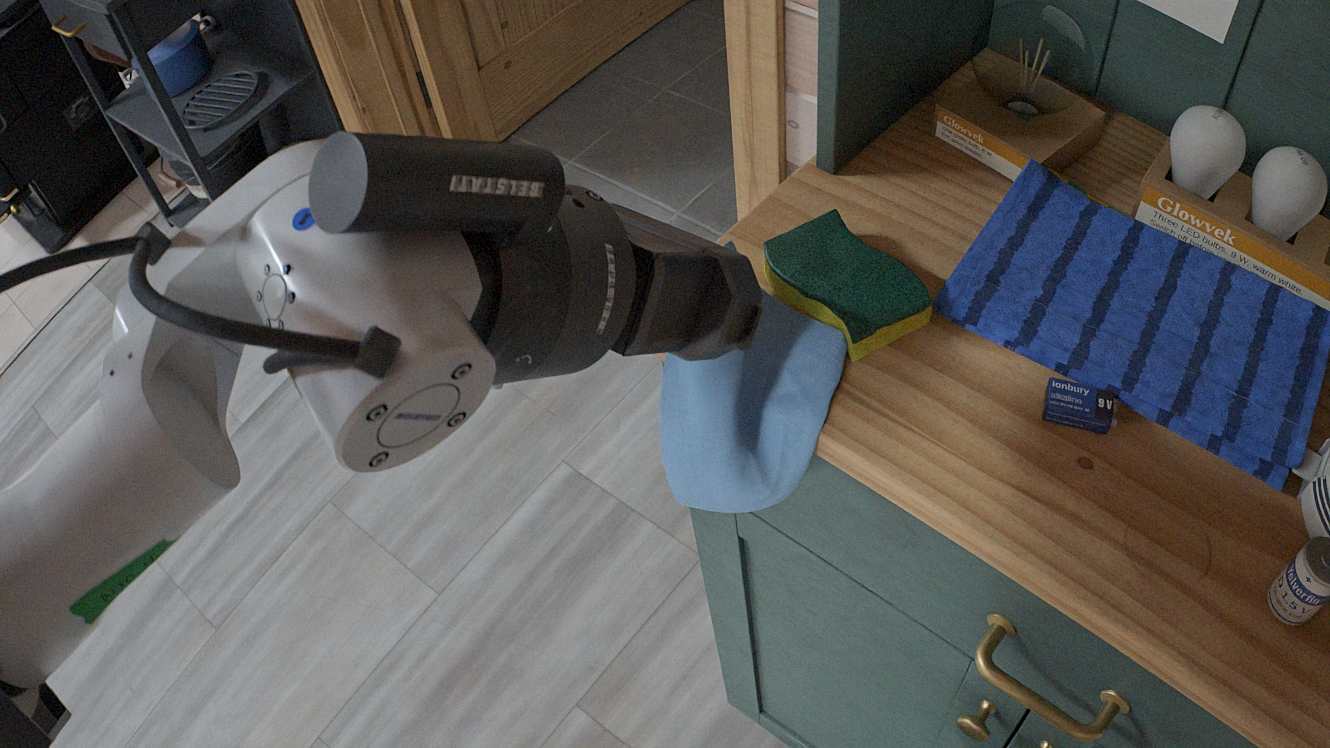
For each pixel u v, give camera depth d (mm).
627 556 1615
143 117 1580
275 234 305
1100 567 604
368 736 1494
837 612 913
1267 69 648
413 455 354
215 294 330
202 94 1564
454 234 344
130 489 304
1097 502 622
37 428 1759
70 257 269
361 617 1575
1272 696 570
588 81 2111
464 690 1525
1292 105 659
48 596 304
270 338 269
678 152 1996
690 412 597
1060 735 793
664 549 1619
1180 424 633
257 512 1657
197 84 1609
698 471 624
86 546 305
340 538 1633
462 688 1527
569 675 1536
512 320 367
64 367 1824
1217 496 624
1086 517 617
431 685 1529
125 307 303
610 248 401
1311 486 602
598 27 2029
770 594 987
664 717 1509
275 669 1538
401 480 1677
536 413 1727
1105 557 607
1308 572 539
